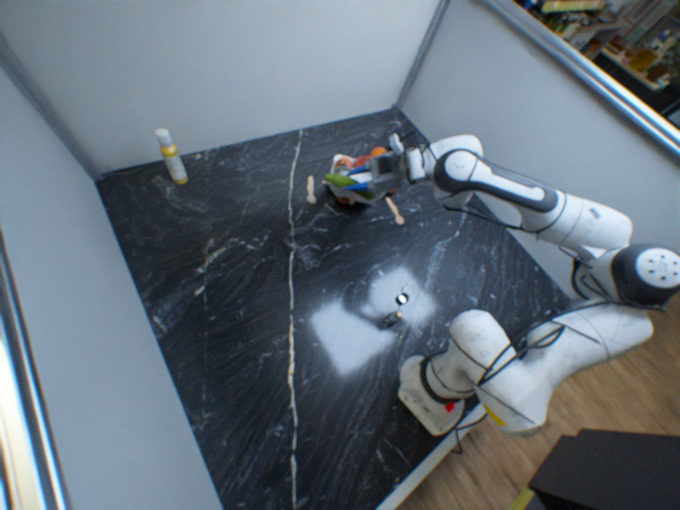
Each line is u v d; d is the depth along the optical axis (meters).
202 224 0.953
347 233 1.079
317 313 0.908
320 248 1.020
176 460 0.526
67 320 0.394
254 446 0.712
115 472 0.339
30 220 0.424
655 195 0.863
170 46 0.769
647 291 0.493
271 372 0.798
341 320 0.916
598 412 1.793
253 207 1.032
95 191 0.891
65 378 0.332
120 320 0.584
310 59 1.027
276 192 1.087
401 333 0.945
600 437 1.477
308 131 1.286
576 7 2.062
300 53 0.988
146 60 0.765
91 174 0.906
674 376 2.077
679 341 2.253
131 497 0.346
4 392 0.215
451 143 0.688
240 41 0.853
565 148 1.002
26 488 0.196
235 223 0.985
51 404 0.292
